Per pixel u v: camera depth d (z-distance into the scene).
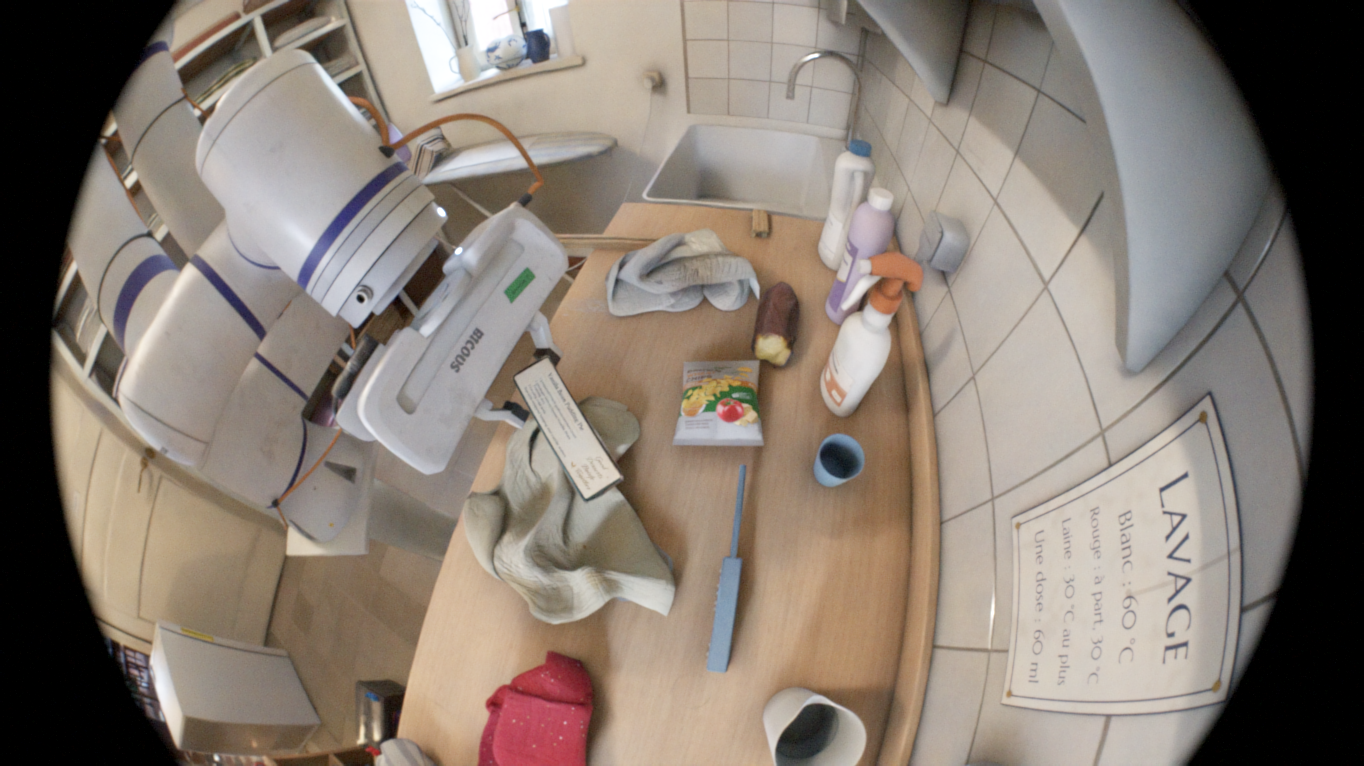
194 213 0.141
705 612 0.381
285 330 0.301
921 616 0.316
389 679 0.909
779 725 0.232
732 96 1.119
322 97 0.096
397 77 1.089
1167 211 0.052
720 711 0.315
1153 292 0.081
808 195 1.240
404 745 0.235
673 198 1.131
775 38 0.894
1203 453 0.056
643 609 0.387
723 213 0.792
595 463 0.256
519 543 0.375
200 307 0.099
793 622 0.366
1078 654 0.106
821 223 0.761
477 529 0.407
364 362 0.176
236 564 0.804
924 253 0.430
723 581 0.367
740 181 1.337
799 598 0.381
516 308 0.252
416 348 0.194
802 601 0.379
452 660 0.342
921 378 0.474
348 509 0.403
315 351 0.351
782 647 0.352
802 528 0.427
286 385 0.307
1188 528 0.056
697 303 0.633
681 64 1.045
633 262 0.613
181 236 0.136
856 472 0.415
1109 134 0.052
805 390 0.533
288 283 0.175
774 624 0.367
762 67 0.997
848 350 0.419
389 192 0.144
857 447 0.427
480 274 0.228
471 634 0.364
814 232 0.742
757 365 0.537
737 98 1.122
